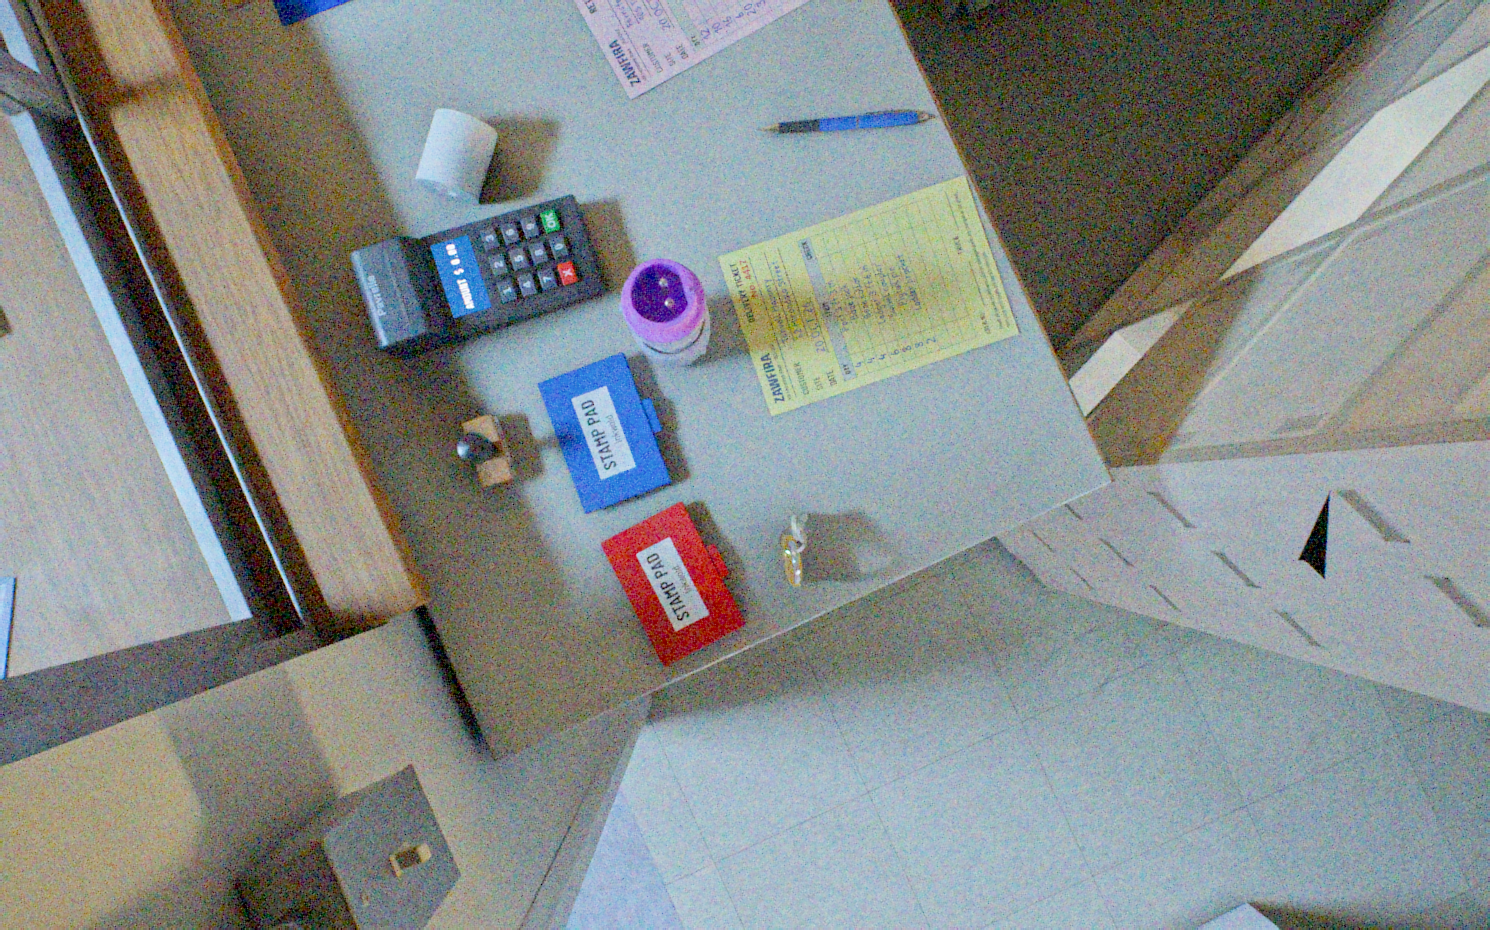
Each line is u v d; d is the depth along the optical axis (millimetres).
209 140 688
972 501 761
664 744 1666
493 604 758
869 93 770
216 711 462
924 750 1666
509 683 757
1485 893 1662
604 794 1077
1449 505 521
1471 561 549
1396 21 1520
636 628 758
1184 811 1664
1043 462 762
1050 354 764
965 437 762
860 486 761
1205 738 1668
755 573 759
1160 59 1699
